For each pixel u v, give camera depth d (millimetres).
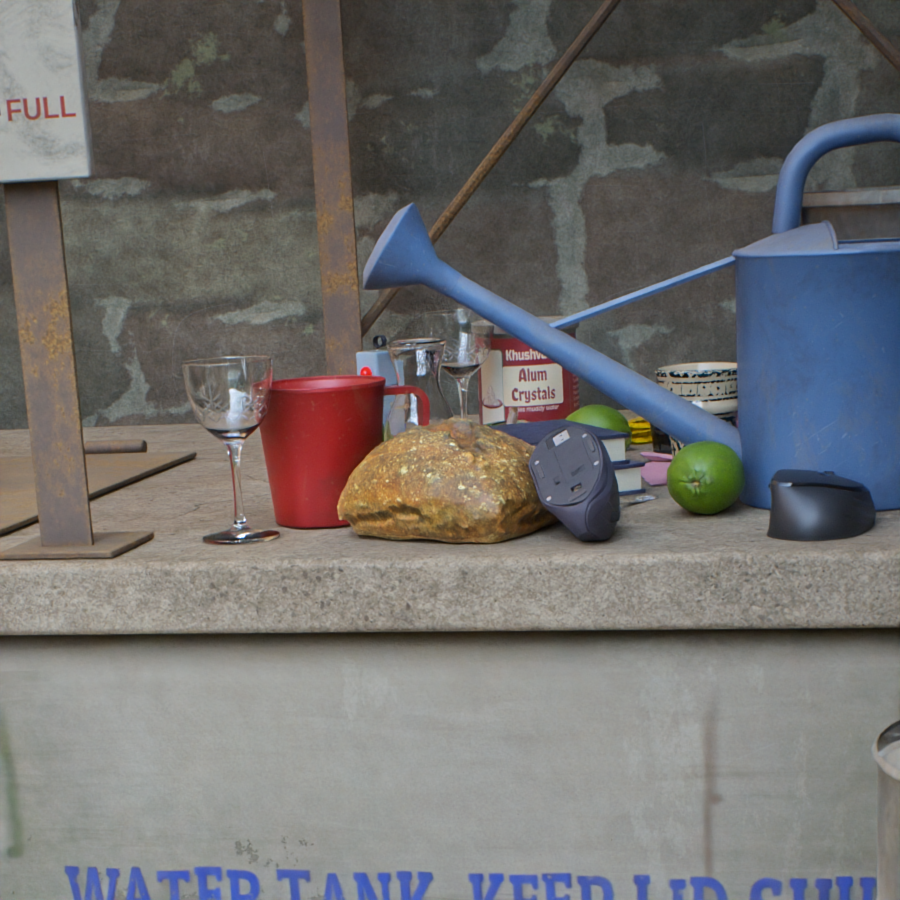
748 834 1719
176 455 2385
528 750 1741
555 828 1755
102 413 2876
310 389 1826
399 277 1837
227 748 1801
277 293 2768
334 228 2581
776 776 1701
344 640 1772
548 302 2699
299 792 1797
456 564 1692
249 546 1801
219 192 2757
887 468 1777
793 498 1676
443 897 1794
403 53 2646
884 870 972
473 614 1699
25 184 1734
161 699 1802
